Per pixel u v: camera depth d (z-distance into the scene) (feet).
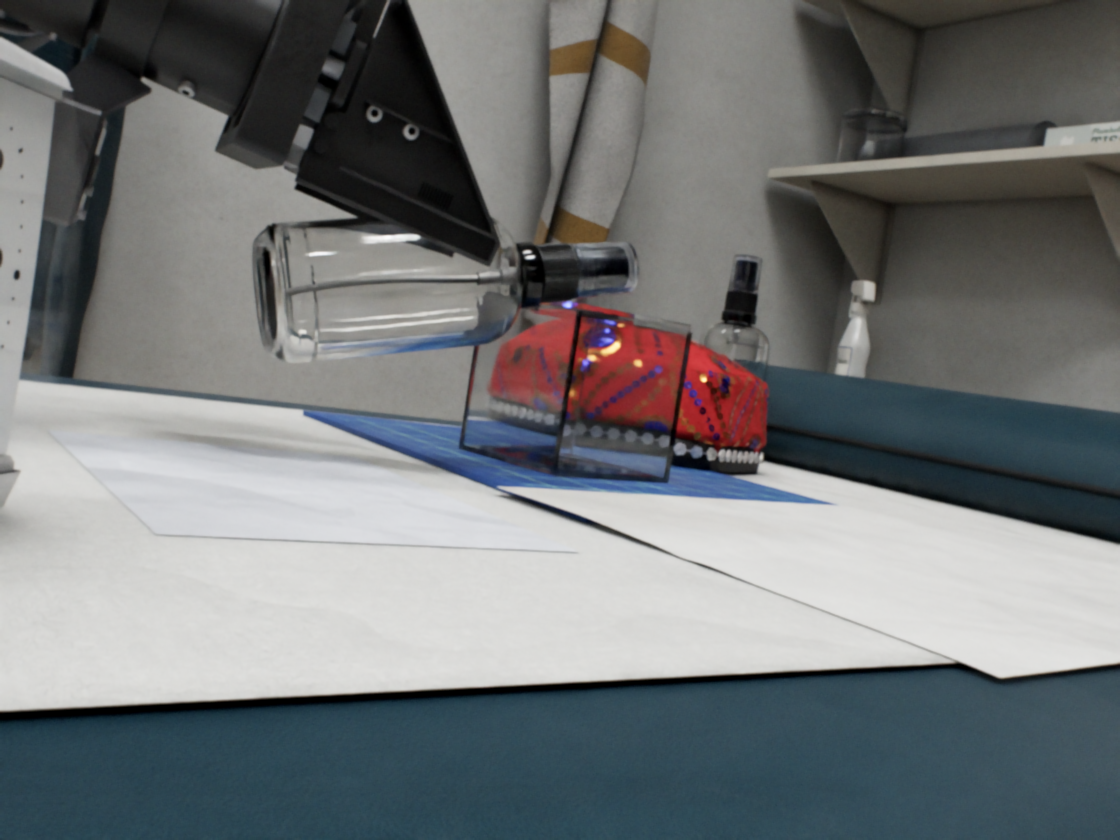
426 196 1.374
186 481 1.159
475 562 0.983
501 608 0.838
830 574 1.204
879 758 0.659
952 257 6.904
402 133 1.352
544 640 0.771
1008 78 6.707
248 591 0.767
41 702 0.523
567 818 0.509
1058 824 0.641
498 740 0.587
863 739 0.690
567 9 6.009
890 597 1.136
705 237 6.976
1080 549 1.914
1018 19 6.694
